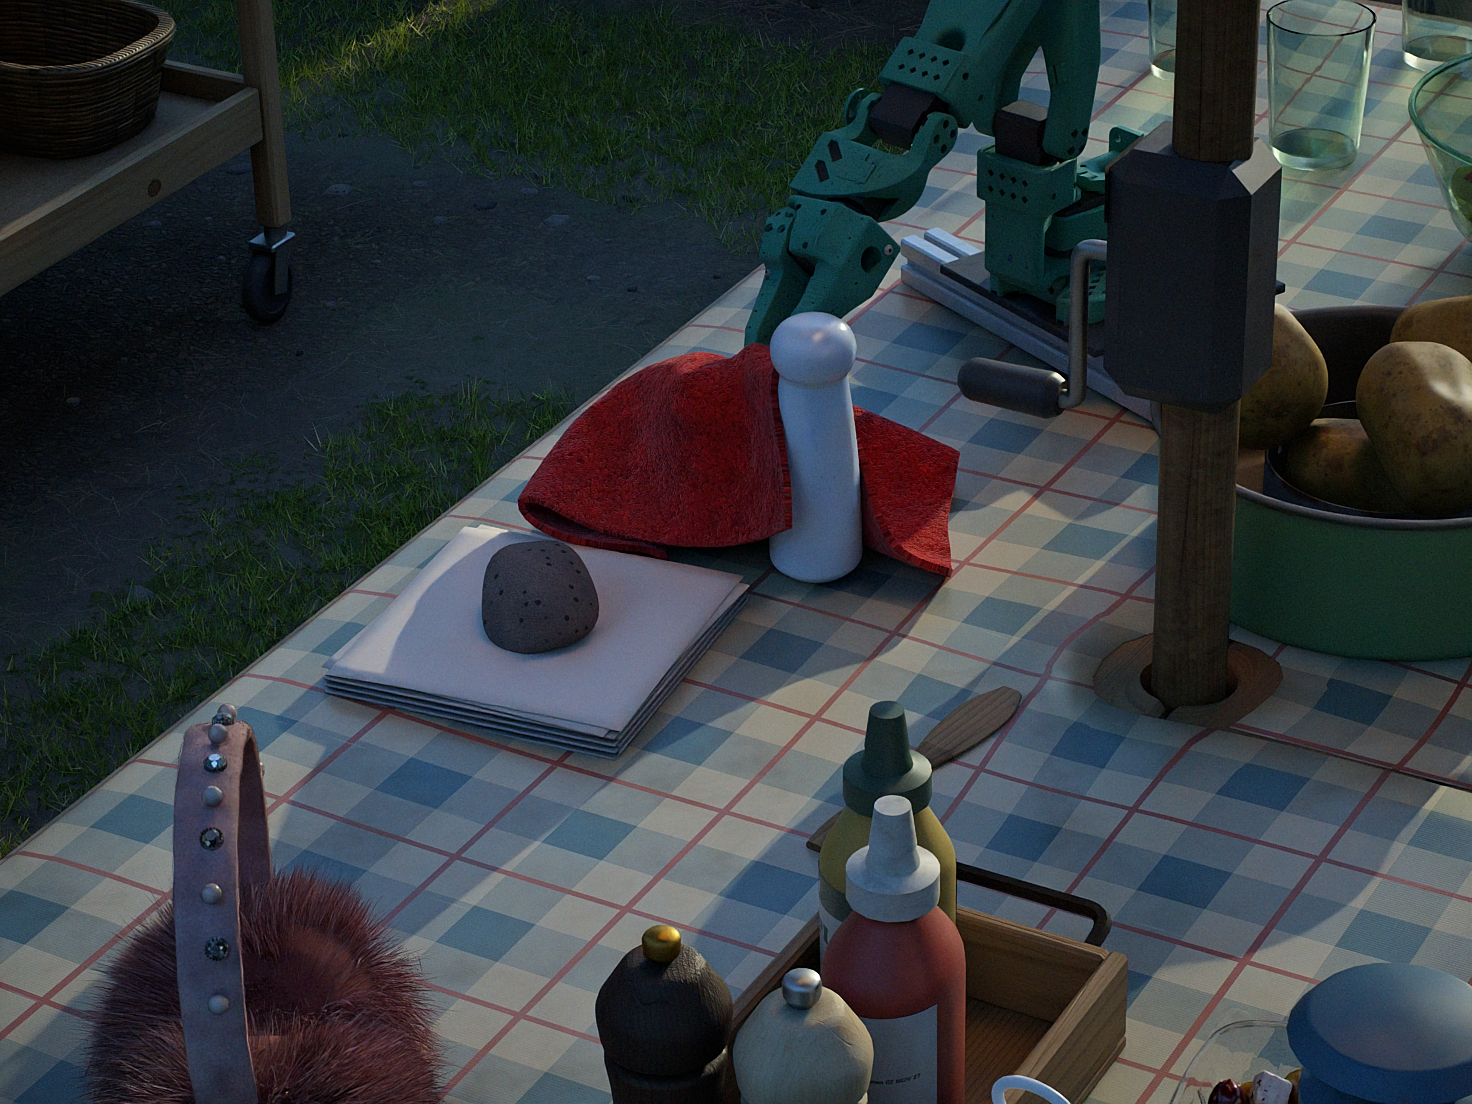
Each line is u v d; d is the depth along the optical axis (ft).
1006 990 5.205
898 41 15.182
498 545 6.390
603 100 14.693
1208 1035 5.197
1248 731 5.904
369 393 12.436
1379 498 6.273
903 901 4.623
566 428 6.889
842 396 6.172
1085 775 5.800
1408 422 6.021
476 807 5.754
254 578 11.262
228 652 10.936
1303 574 6.039
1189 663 5.964
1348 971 3.883
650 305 12.994
